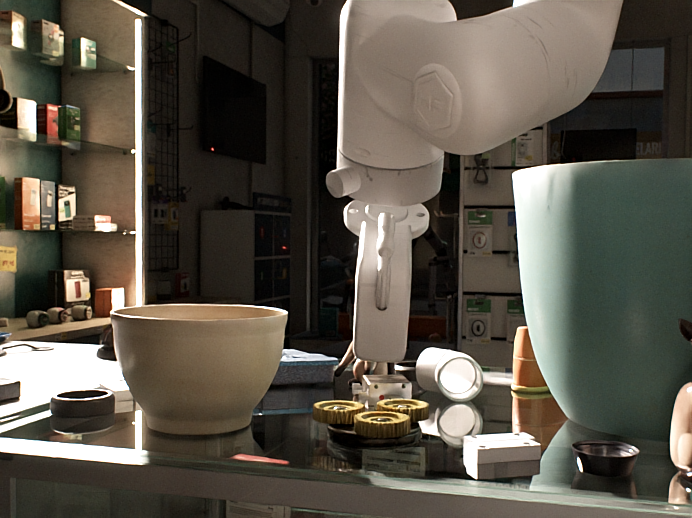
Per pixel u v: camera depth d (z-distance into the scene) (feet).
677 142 14.105
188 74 12.143
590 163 2.190
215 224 12.466
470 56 1.444
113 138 8.995
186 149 12.132
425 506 1.952
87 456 2.231
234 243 12.392
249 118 13.675
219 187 13.258
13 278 8.443
